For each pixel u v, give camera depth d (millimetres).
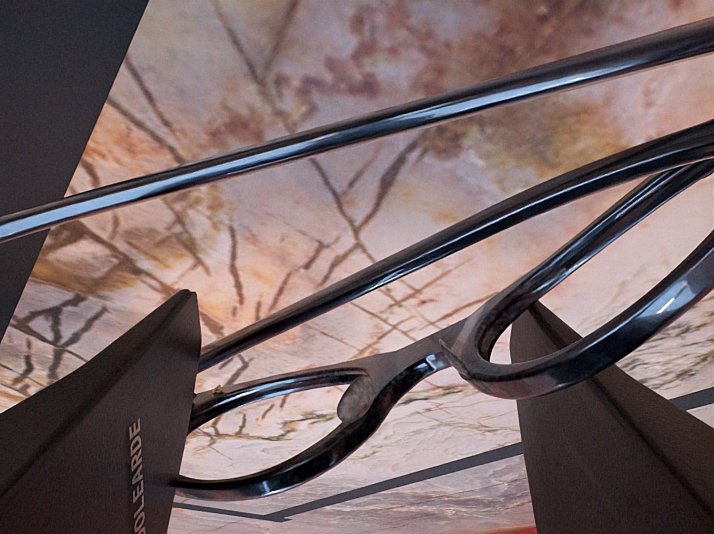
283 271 171
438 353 86
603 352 54
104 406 61
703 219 149
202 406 113
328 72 111
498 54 107
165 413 79
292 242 159
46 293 183
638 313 51
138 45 106
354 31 103
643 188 77
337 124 65
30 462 50
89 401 60
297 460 78
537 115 120
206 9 100
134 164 133
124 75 111
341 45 106
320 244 159
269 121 121
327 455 78
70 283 178
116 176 136
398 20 101
